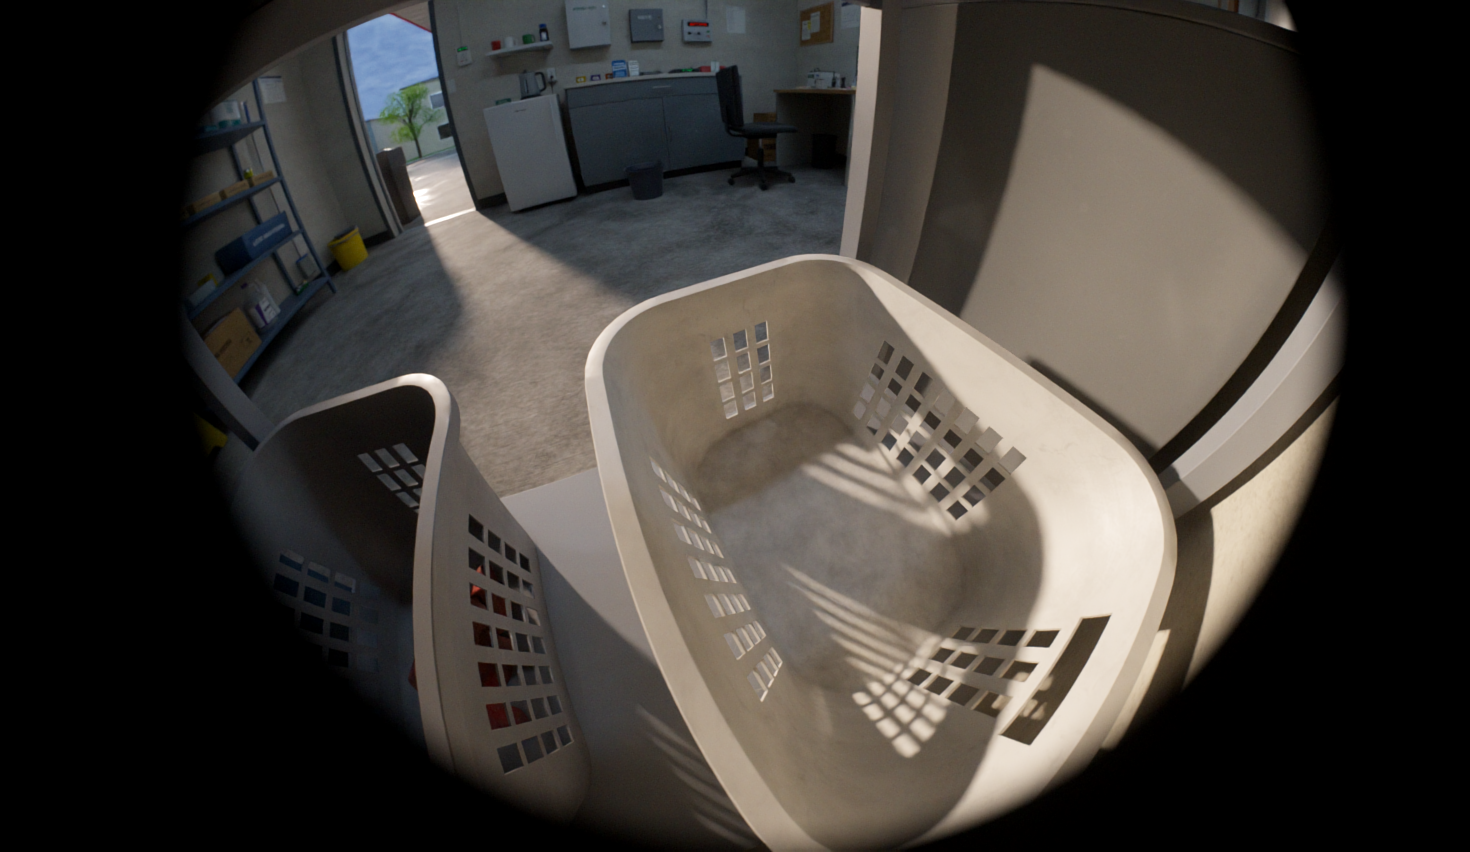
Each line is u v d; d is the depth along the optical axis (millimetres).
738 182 2510
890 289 383
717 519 366
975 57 301
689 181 2582
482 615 128
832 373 493
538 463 583
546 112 1866
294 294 841
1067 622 104
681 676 87
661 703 166
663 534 181
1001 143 315
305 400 505
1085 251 260
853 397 469
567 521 342
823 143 2778
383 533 200
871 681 185
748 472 427
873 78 357
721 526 357
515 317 1039
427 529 119
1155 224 184
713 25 2621
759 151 2383
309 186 1100
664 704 166
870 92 370
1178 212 160
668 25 2432
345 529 151
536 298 1148
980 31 281
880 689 168
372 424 201
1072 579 139
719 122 2631
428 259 1501
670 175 2702
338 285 1229
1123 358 233
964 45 306
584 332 983
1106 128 204
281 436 113
